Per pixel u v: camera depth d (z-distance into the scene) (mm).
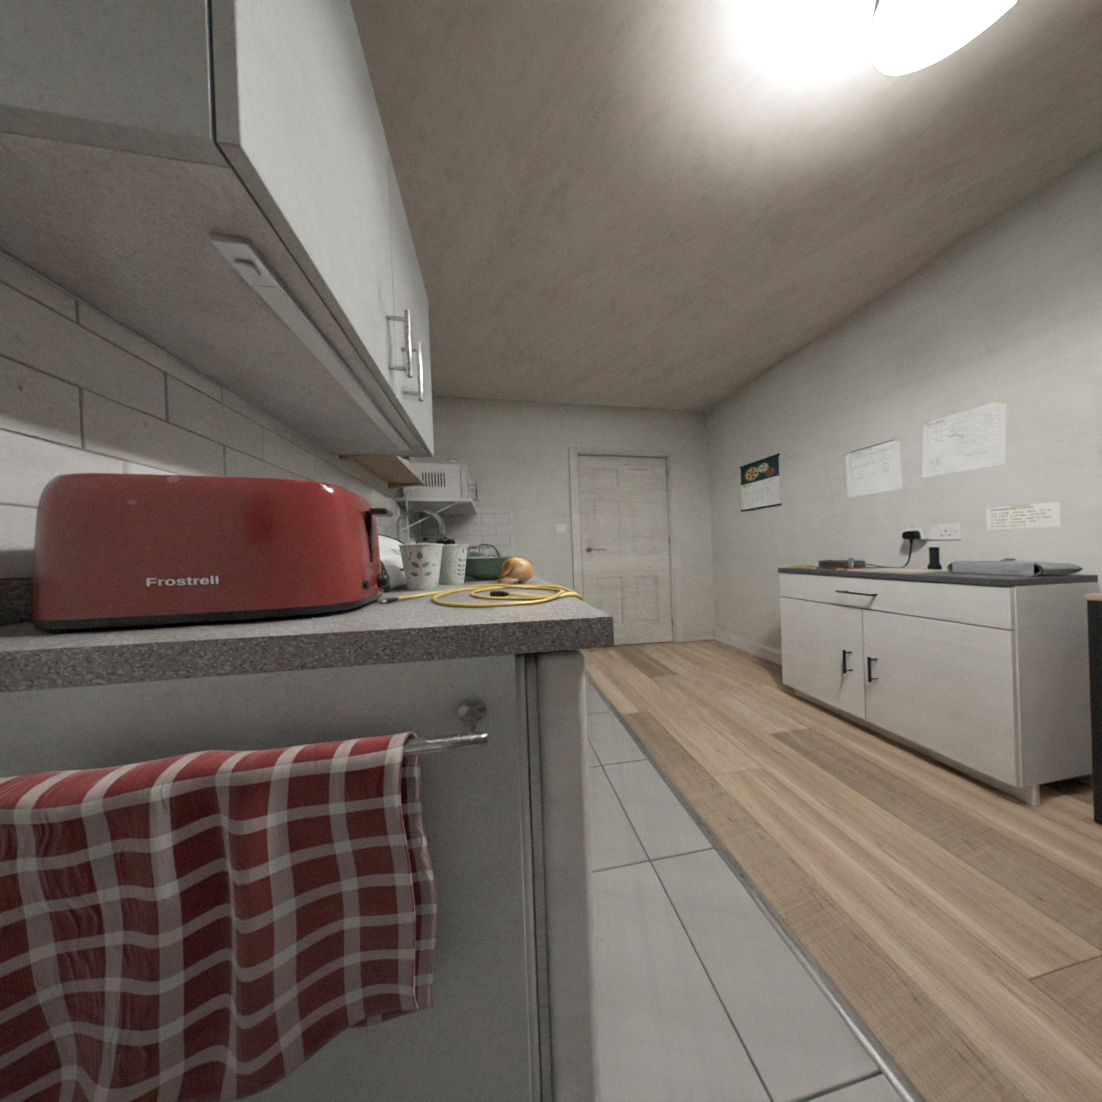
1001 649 866
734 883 679
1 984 168
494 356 1764
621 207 1014
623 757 1101
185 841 188
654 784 971
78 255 329
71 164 254
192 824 191
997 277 1074
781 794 921
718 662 2006
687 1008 495
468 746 221
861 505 1494
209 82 241
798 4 642
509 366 1862
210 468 549
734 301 1409
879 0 485
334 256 392
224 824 195
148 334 446
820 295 1385
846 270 1263
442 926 266
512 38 677
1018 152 893
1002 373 1071
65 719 224
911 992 508
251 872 187
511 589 530
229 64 244
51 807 172
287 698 247
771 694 1552
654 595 2457
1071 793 902
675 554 2463
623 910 632
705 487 2528
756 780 979
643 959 556
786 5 643
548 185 949
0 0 220
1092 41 697
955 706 957
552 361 1822
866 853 739
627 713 1399
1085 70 740
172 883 182
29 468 334
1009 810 849
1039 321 996
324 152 377
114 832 182
